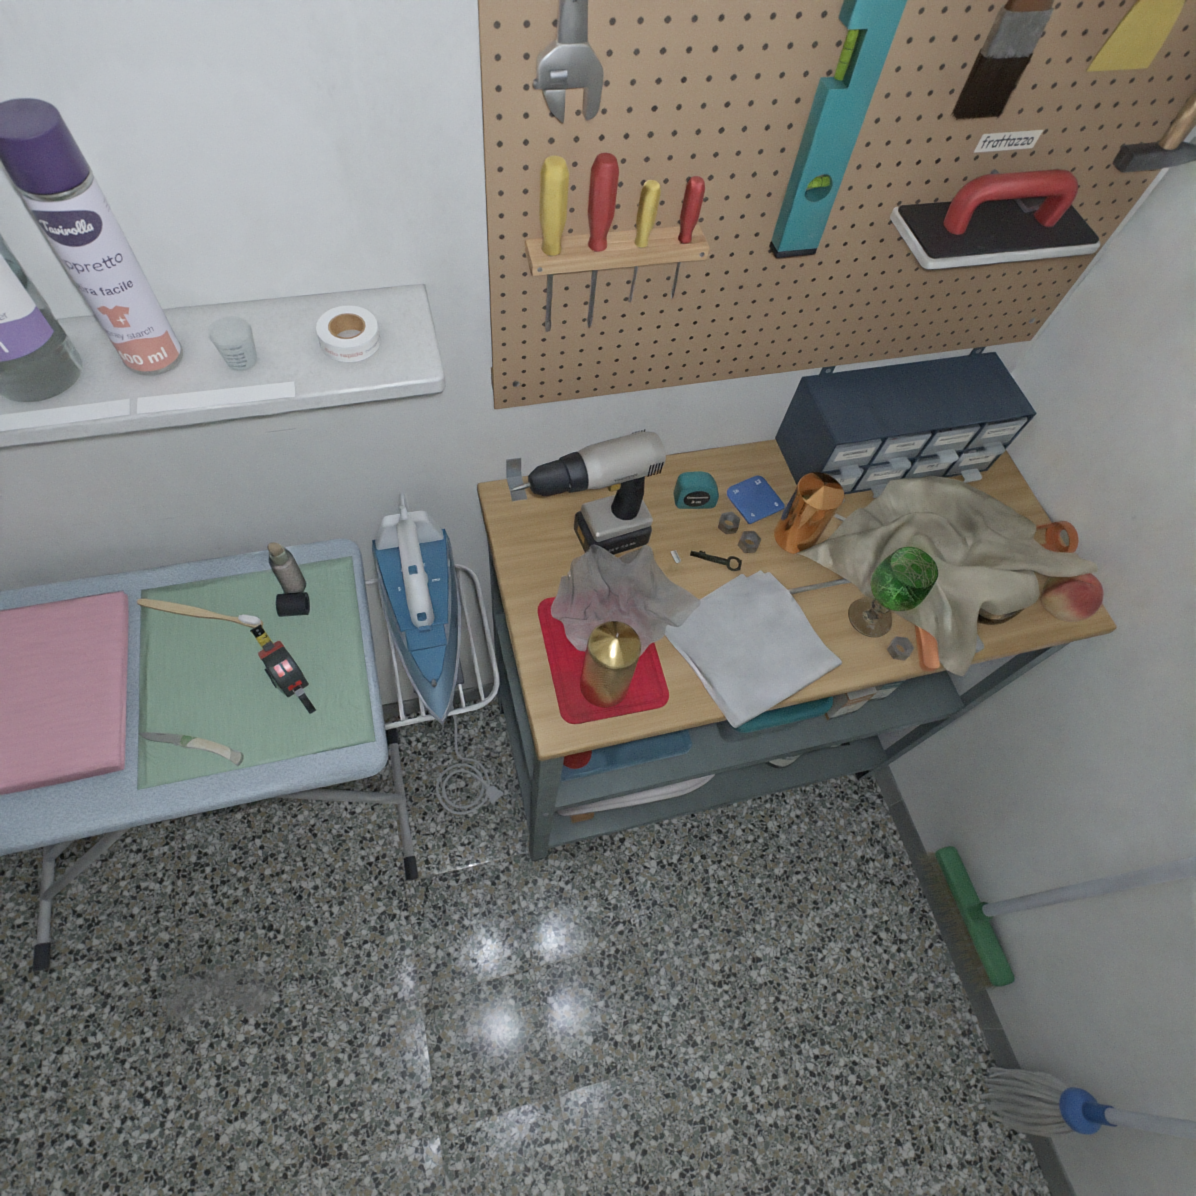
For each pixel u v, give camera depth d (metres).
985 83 0.746
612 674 0.936
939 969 1.777
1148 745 1.175
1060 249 0.893
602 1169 1.541
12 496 0.991
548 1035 1.646
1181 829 1.146
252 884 1.738
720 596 1.136
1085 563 1.118
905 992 1.747
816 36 0.712
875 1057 1.679
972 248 0.870
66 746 0.975
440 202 0.786
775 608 1.130
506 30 0.644
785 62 0.726
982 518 1.163
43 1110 1.510
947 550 1.170
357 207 0.768
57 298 0.774
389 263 0.832
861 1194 1.558
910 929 1.815
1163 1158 1.292
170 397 0.753
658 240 0.841
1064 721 1.332
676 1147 1.569
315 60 0.648
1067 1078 1.487
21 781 0.954
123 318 0.704
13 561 1.100
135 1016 1.597
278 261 0.798
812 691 1.080
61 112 0.636
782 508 1.224
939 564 1.113
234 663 1.068
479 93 0.703
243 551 1.213
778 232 0.839
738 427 1.252
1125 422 1.117
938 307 1.083
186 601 1.106
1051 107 0.843
